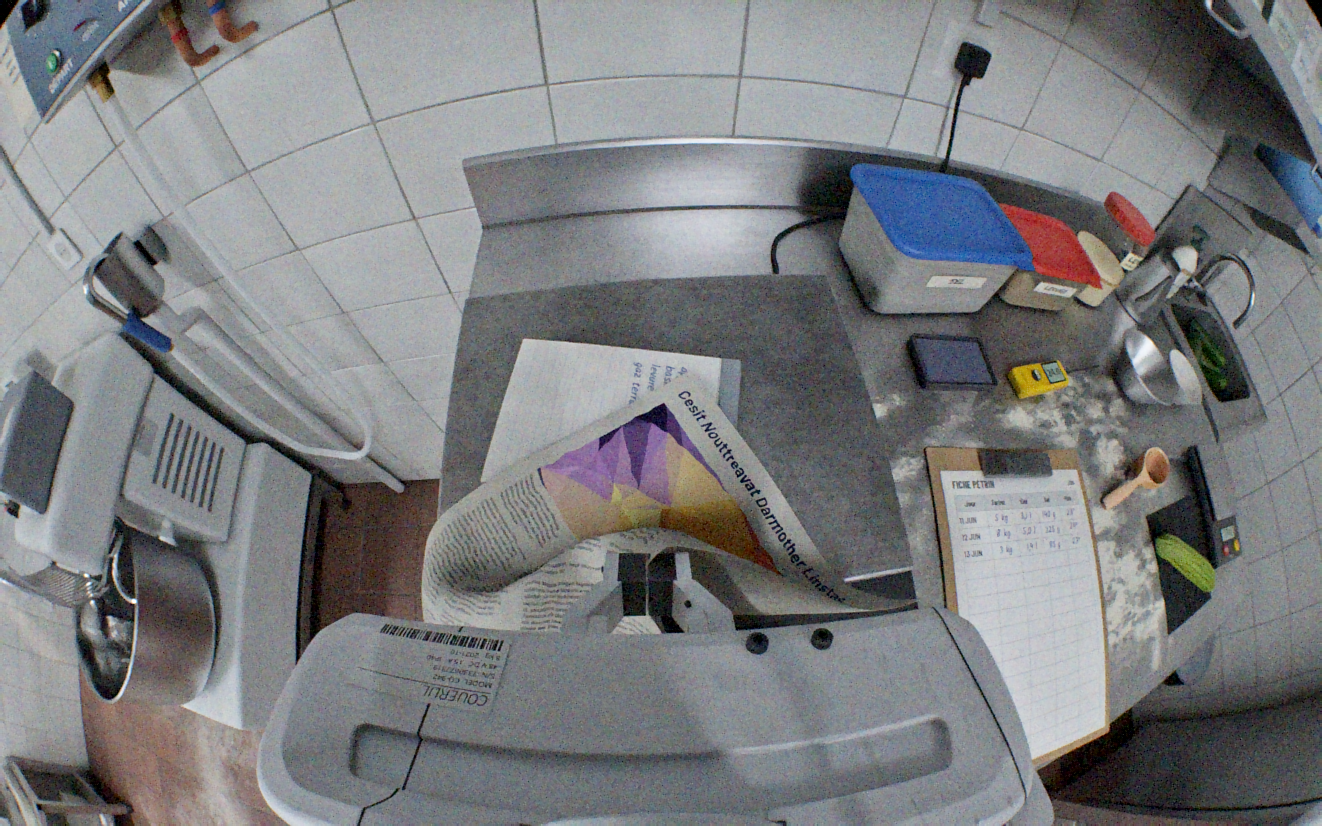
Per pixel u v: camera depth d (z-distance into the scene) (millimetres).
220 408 823
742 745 89
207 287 511
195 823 674
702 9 332
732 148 470
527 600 212
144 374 539
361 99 355
